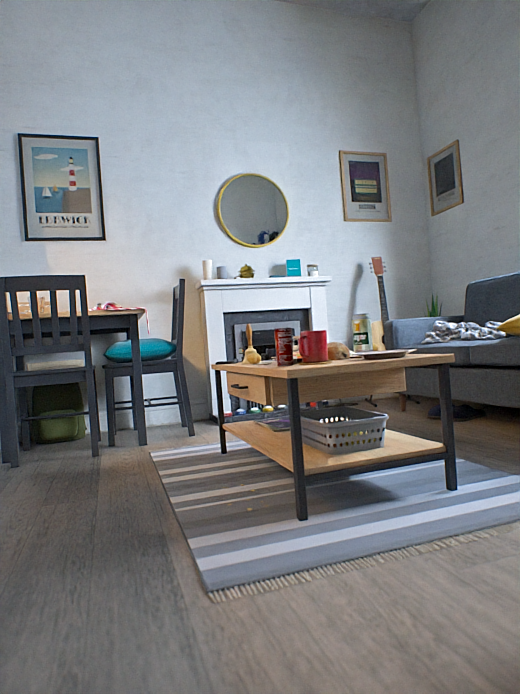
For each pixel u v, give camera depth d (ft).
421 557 3.447
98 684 2.346
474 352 7.671
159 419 10.744
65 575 3.580
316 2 12.002
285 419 6.971
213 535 4.107
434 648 2.430
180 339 9.058
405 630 2.601
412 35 13.020
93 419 7.882
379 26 12.727
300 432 4.291
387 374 5.356
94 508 5.144
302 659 2.427
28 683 2.385
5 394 7.848
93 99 10.508
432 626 2.617
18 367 9.621
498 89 10.402
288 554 3.624
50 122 10.235
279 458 4.828
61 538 4.338
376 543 3.698
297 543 3.812
